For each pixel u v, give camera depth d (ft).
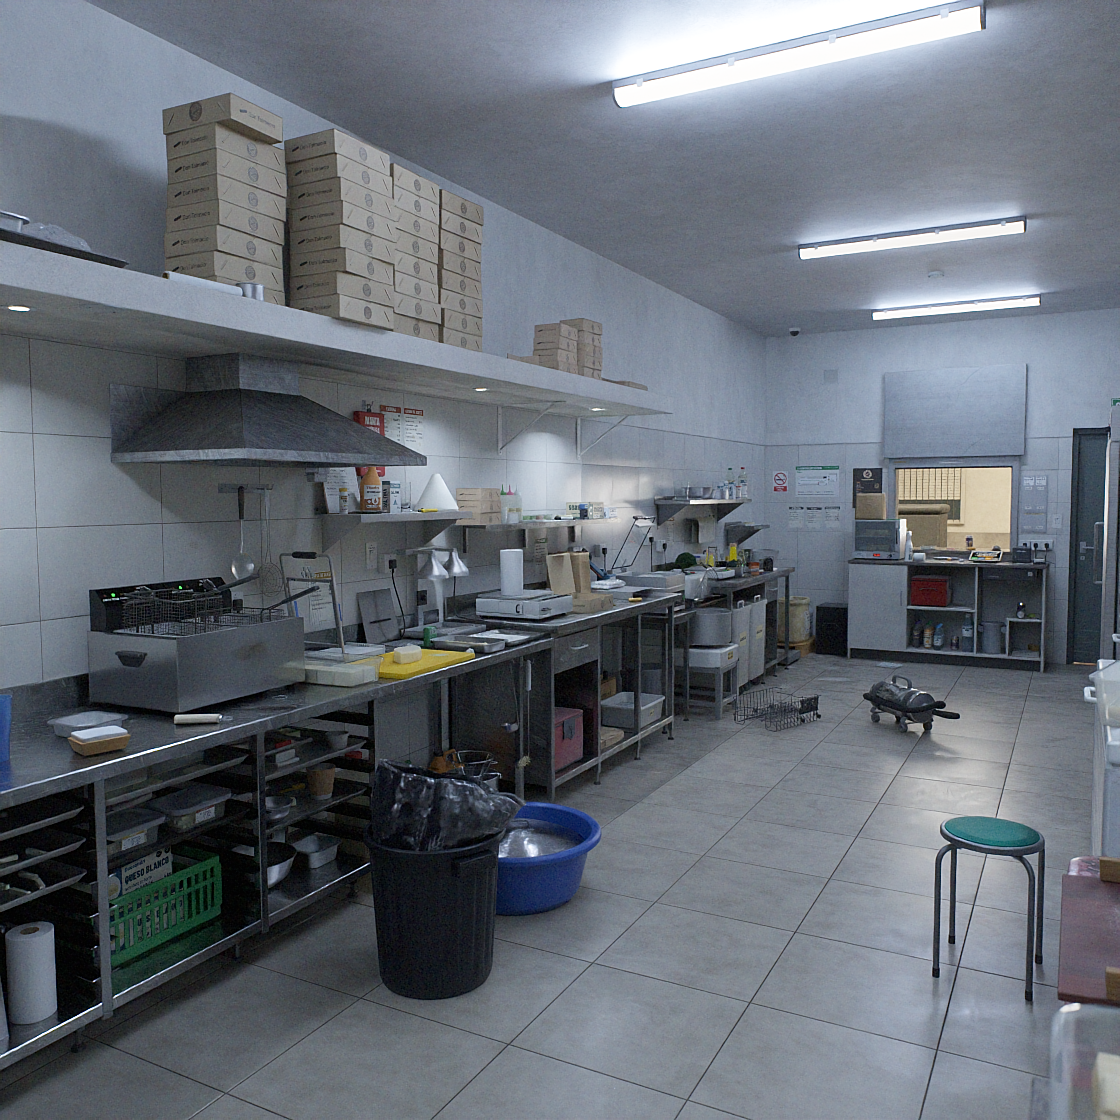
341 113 12.675
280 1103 7.830
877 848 13.372
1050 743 18.900
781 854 13.168
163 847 8.983
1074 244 19.599
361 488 13.272
